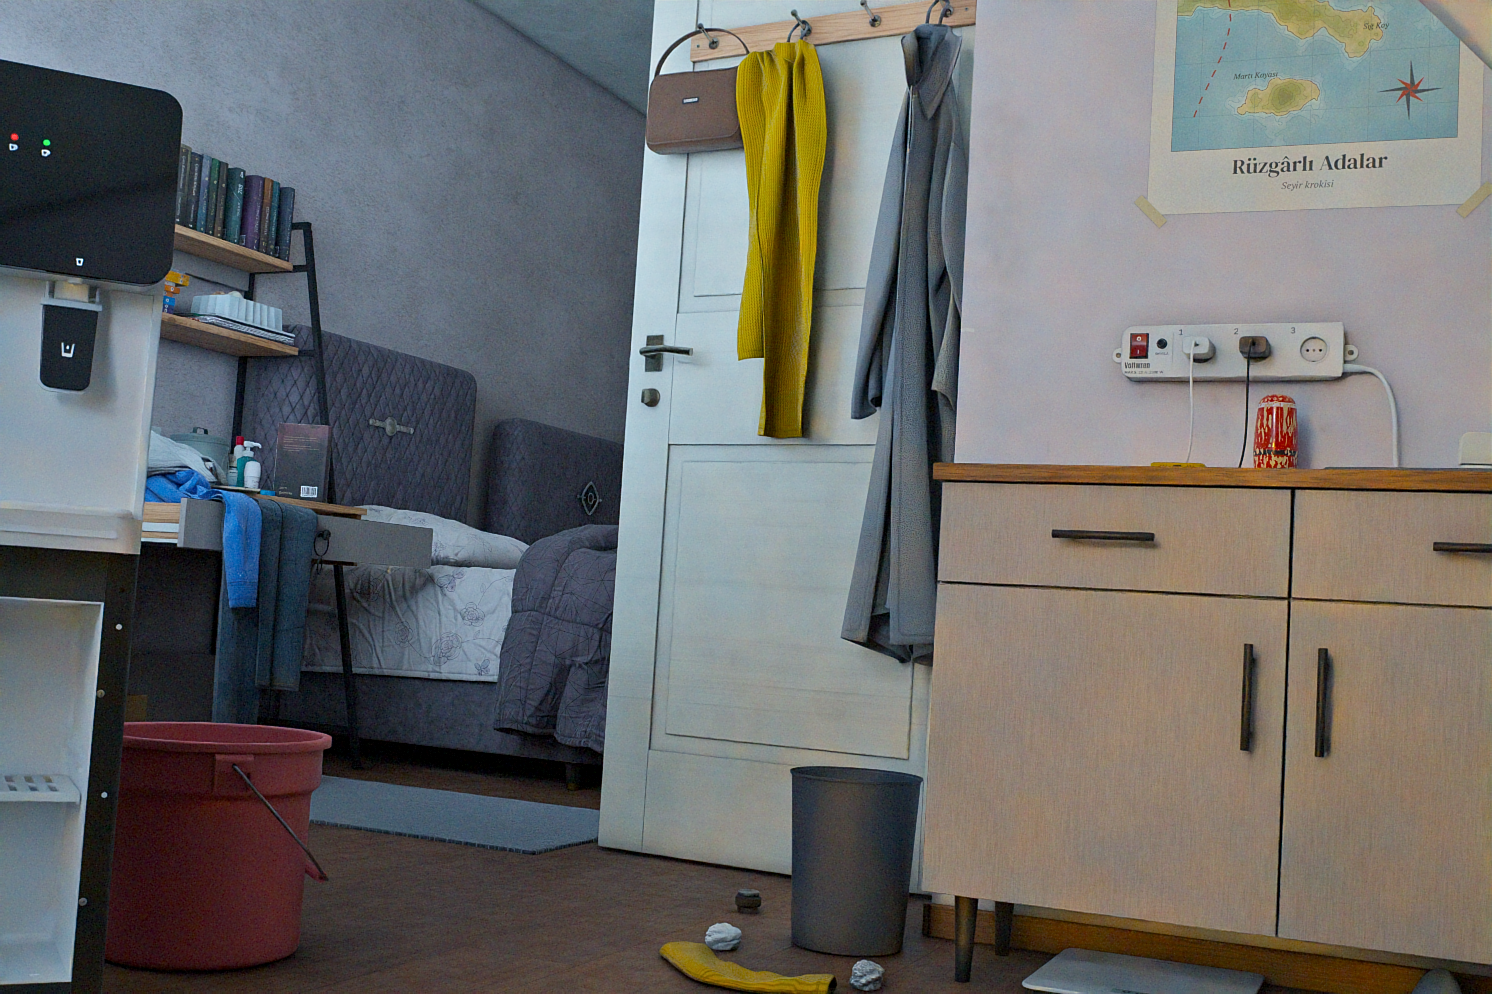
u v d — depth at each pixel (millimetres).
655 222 3356
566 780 4299
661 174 3361
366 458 5043
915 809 2438
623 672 3282
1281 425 2303
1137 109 2565
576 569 4245
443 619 4465
